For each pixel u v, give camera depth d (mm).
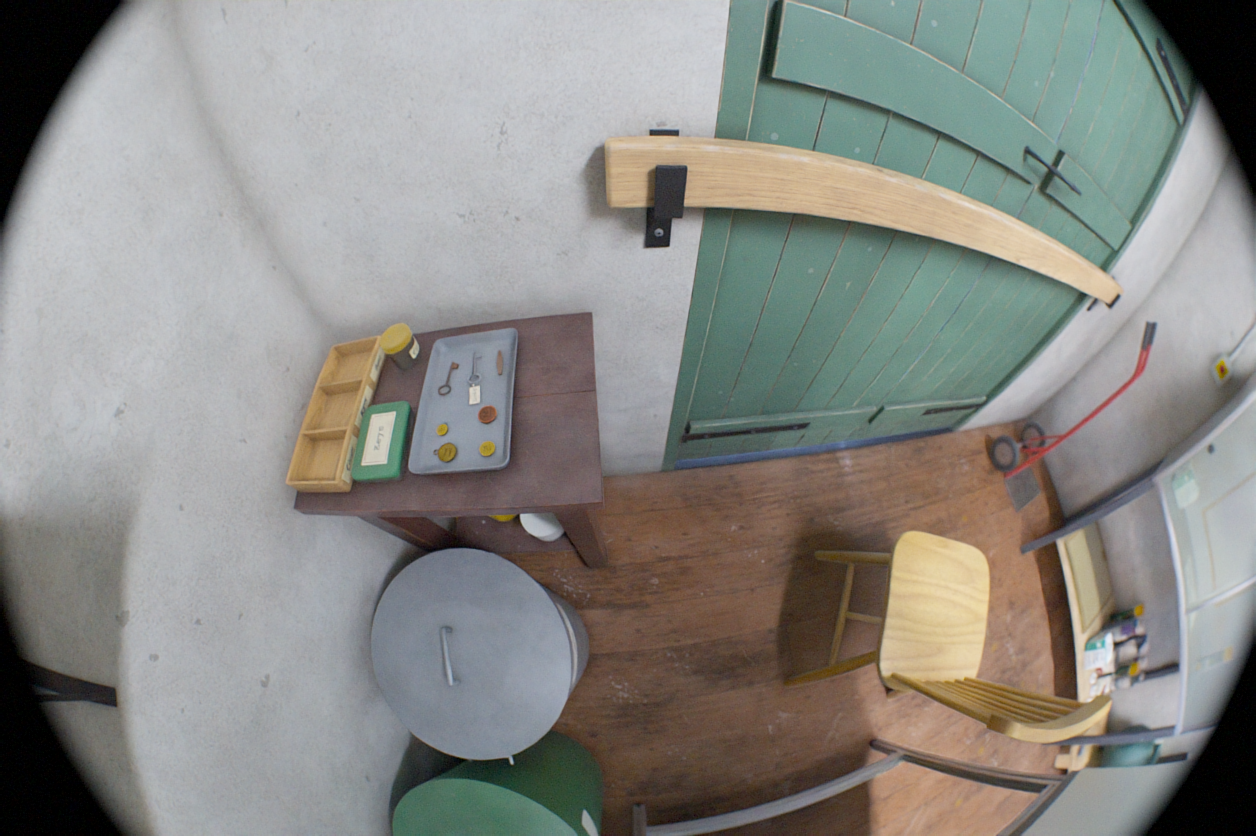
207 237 260
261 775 180
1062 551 886
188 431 263
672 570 1210
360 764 404
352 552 628
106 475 115
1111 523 818
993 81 248
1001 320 799
